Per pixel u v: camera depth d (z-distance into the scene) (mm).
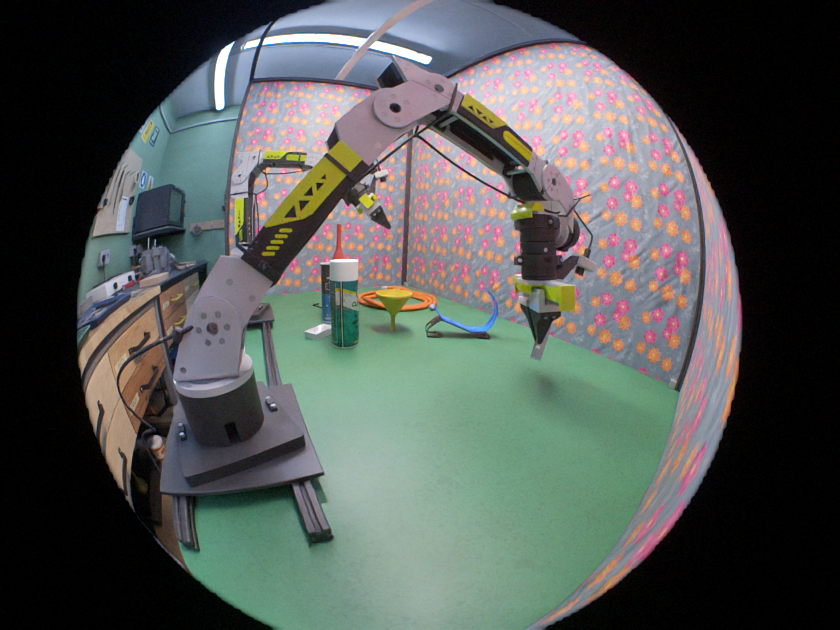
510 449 296
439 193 1067
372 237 1251
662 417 304
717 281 133
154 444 722
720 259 105
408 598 123
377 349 585
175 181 1628
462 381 463
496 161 333
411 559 162
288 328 685
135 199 1073
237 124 744
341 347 578
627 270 493
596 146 471
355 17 730
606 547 130
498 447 301
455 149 933
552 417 354
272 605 86
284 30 665
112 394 329
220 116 1620
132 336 534
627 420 321
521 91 599
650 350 456
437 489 241
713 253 157
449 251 1070
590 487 216
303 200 200
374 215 619
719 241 97
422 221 1202
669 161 290
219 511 168
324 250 1152
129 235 1120
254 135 820
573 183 570
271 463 222
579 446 286
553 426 333
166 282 942
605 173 479
